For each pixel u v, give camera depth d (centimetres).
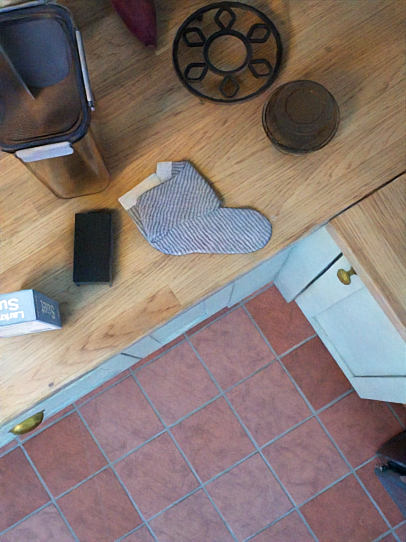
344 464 172.0
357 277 104.7
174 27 92.8
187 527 171.3
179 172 88.5
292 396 174.9
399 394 124.1
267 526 170.7
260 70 91.4
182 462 173.6
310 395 174.8
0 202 90.3
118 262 88.5
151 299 87.6
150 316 87.3
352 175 88.9
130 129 91.0
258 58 91.7
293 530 170.2
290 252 139.0
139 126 91.0
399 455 146.5
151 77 91.9
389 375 125.5
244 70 91.5
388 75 90.6
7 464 175.3
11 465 175.2
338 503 170.7
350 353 145.5
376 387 138.4
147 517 172.0
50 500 173.7
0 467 175.3
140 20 87.7
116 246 88.8
